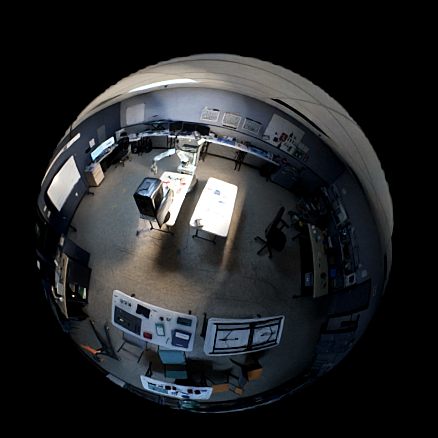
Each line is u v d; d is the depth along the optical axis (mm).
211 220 2126
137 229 2390
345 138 271
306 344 1764
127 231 2311
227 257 2578
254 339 1276
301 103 366
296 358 1503
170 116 2538
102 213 2285
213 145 3665
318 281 1927
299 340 1862
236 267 2526
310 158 3012
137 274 2023
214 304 2124
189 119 2723
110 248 2046
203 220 2094
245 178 3809
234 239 2783
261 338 1291
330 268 2958
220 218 2180
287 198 3959
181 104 2125
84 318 952
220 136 3177
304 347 1710
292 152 3133
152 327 1136
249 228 2992
